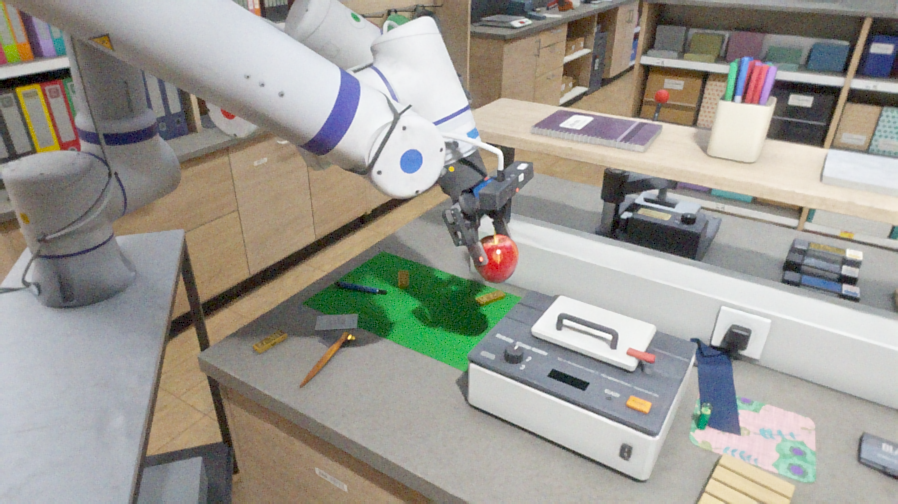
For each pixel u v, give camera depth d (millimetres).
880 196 862
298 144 646
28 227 1175
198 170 2461
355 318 1206
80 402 995
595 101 6188
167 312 1235
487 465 882
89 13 488
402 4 3994
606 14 6403
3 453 899
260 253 2880
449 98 831
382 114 656
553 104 5501
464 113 847
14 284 1319
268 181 2800
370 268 1384
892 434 940
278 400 1004
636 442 820
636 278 1148
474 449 909
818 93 2496
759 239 1523
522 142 1095
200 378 2393
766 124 946
